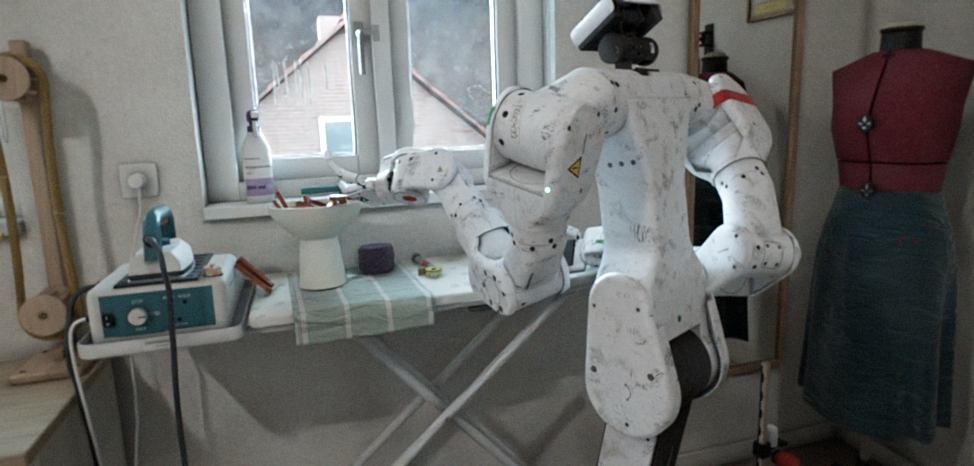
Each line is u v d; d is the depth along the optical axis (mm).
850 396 1732
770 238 986
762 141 1037
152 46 1454
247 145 1560
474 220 1047
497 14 1812
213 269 1201
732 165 1026
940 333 1640
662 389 890
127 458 1591
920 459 2040
